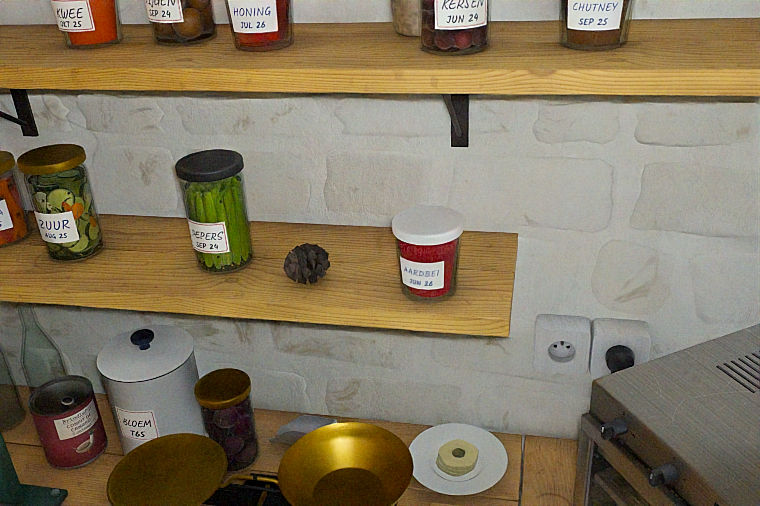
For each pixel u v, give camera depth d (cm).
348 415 134.9
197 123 113.3
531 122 103.3
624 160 103.3
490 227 112.0
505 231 111.9
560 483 118.1
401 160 109.4
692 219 104.8
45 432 122.9
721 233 105.0
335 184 113.5
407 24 90.8
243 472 123.7
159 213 122.9
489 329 91.8
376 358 127.6
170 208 121.8
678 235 106.9
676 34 85.5
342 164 111.6
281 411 136.4
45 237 107.3
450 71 77.8
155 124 114.8
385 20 100.7
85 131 118.4
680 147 100.9
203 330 132.3
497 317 91.2
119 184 121.2
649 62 76.0
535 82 76.6
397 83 79.5
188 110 112.6
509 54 81.6
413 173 109.8
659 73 73.8
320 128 110.0
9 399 143.7
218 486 107.9
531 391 124.7
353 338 126.5
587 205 106.8
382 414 133.3
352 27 97.8
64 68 86.6
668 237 107.3
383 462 108.1
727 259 106.8
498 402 126.8
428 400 129.5
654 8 93.1
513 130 104.3
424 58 82.0
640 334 110.4
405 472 104.1
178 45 93.5
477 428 127.0
